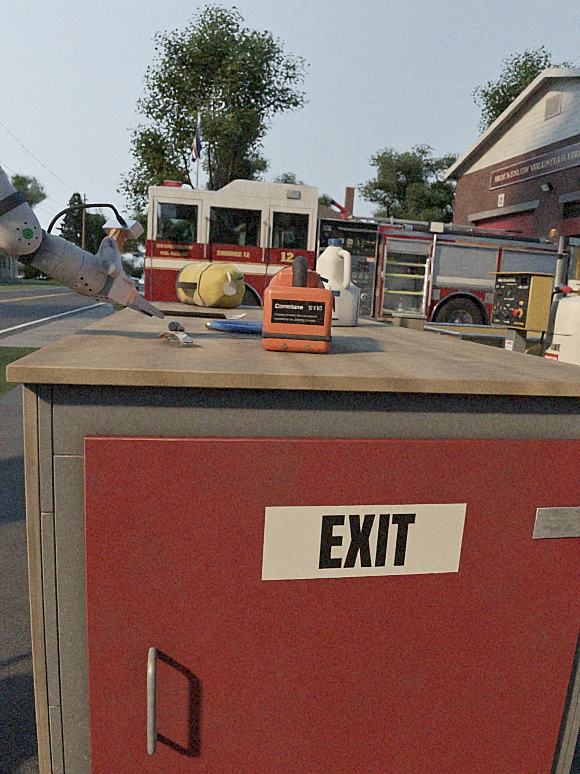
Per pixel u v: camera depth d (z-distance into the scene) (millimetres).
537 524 881
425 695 905
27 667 1507
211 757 855
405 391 794
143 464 756
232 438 777
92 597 776
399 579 857
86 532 759
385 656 877
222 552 798
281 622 834
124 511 763
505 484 861
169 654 811
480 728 938
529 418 871
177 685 823
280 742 872
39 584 781
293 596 830
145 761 836
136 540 773
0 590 1873
